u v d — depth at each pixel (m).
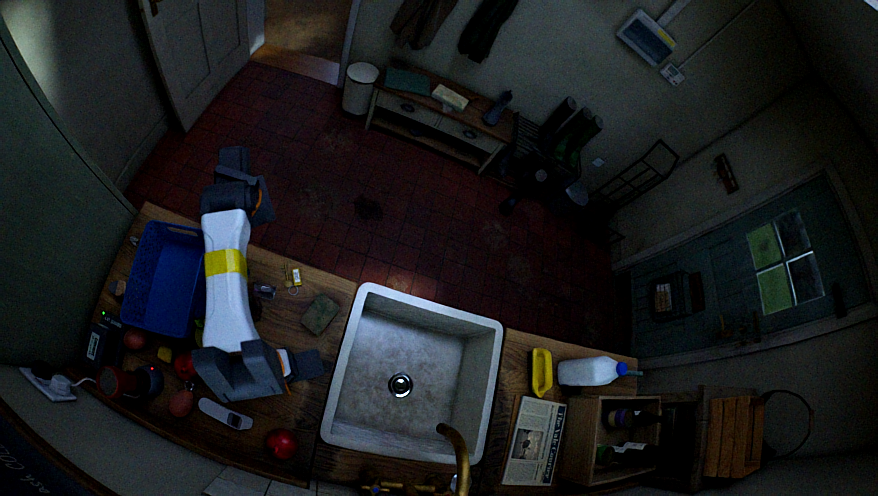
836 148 0.767
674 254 1.978
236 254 0.323
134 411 0.416
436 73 1.957
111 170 1.080
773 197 1.228
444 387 1.031
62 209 0.315
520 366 0.912
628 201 2.440
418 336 1.066
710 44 1.160
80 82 0.616
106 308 0.488
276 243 1.596
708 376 1.384
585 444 0.773
